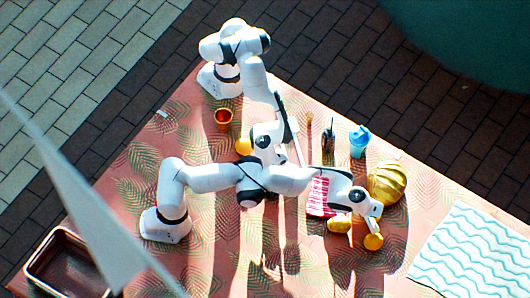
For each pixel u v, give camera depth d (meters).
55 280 5.760
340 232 5.913
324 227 5.957
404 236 5.935
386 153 6.145
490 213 5.991
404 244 5.916
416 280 5.828
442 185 6.062
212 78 6.247
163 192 5.607
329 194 5.715
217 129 6.208
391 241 5.923
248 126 6.216
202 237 5.933
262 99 5.713
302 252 5.897
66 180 1.541
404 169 6.103
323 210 5.986
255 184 5.561
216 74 6.200
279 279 5.832
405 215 5.987
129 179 6.078
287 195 5.607
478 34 1.758
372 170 6.017
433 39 1.789
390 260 5.877
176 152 6.147
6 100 1.546
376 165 6.052
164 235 5.920
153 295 5.795
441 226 5.958
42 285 5.652
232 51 5.662
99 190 6.050
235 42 5.670
